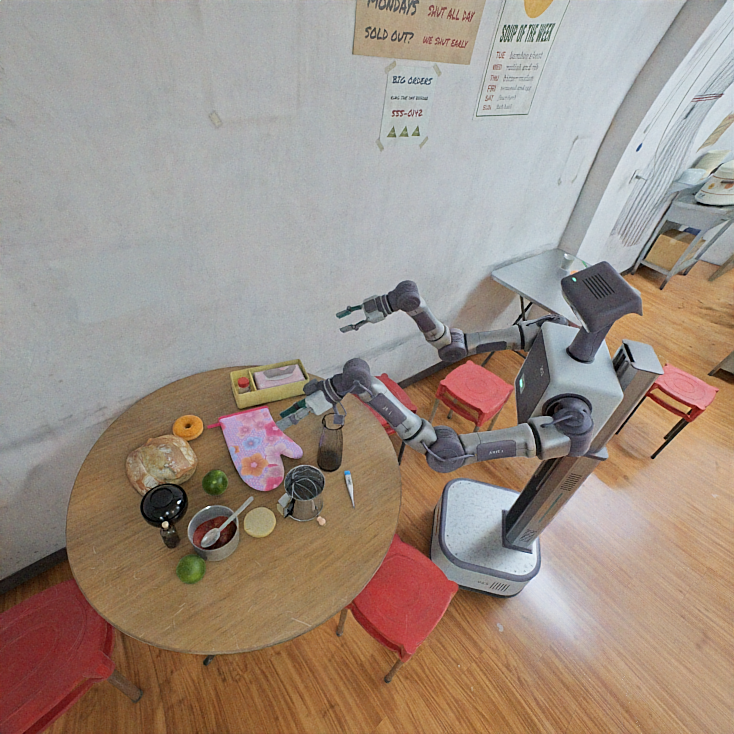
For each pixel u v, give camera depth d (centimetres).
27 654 117.4
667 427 275.4
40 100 91.9
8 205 97.5
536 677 162.3
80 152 98.8
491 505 188.6
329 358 208.0
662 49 222.8
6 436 128.9
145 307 133.0
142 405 145.2
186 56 100.5
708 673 175.8
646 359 111.3
